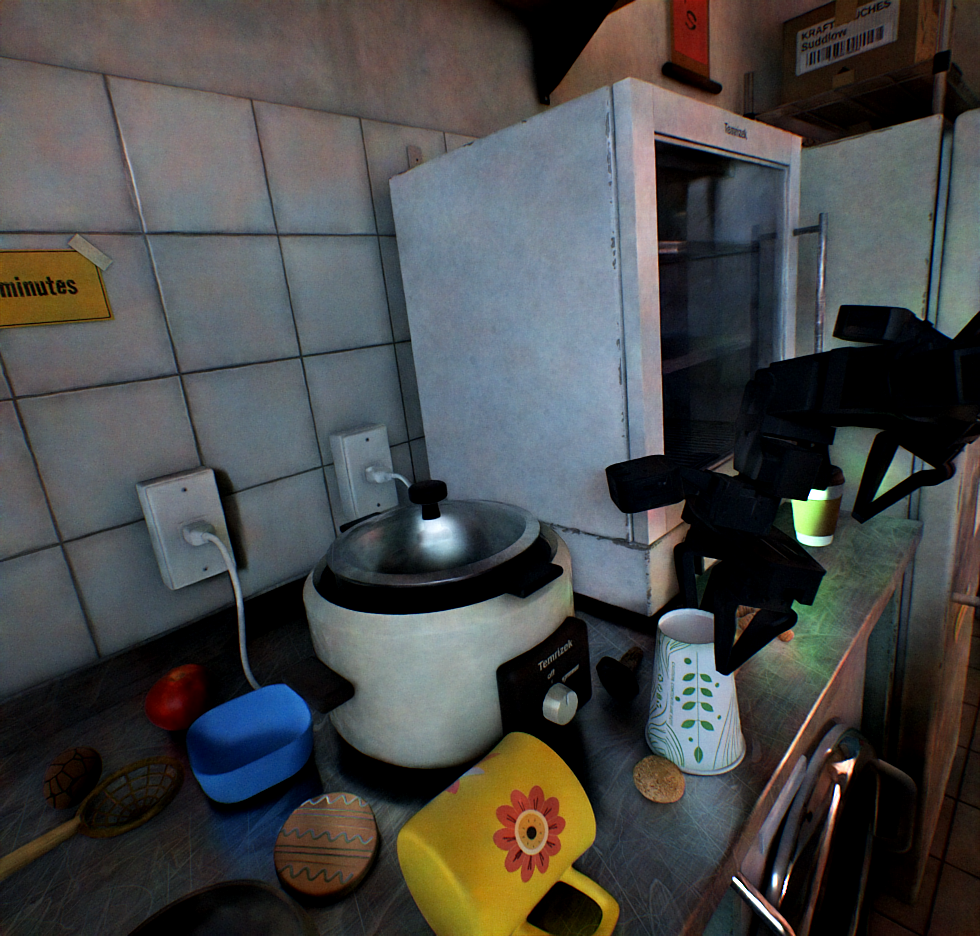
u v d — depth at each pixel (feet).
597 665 1.789
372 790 1.542
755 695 1.729
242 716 1.771
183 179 2.053
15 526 1.824
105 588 2.019
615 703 1.765
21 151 1.738
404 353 2.814
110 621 2.041
